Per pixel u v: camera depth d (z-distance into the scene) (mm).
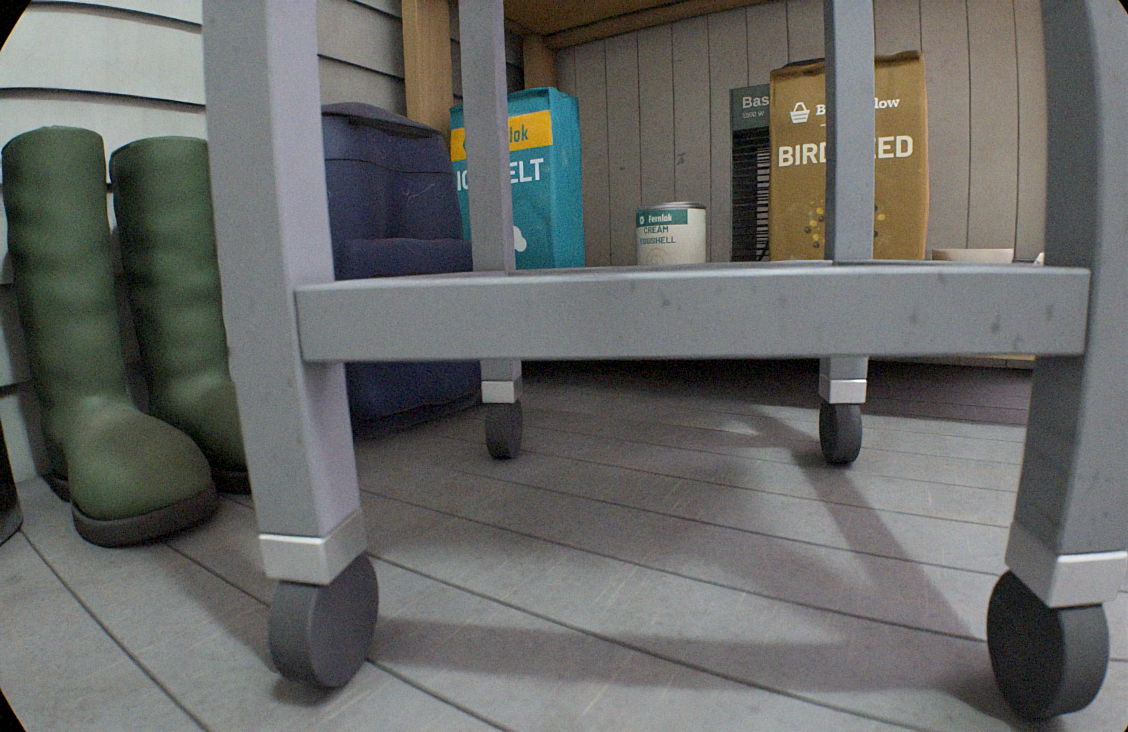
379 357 236
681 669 289
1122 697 219
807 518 453
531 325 223
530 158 909
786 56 1081
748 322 210
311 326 238
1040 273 190
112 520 420
